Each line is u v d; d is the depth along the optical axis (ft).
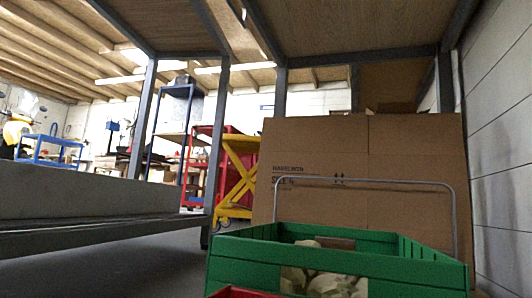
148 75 4.368
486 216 2.476
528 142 1.848
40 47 14.271
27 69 18.312
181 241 4.137
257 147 6.916
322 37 3.413
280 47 3.715
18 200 1.490
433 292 0.898
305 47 3.665
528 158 1.846
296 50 3.756
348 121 2.839
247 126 17.914
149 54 4.320
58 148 23.580
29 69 17.198
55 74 18.654
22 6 11.597
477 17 2.703
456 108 3.325
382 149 2.648
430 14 2.843
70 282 1.949
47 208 1.666
